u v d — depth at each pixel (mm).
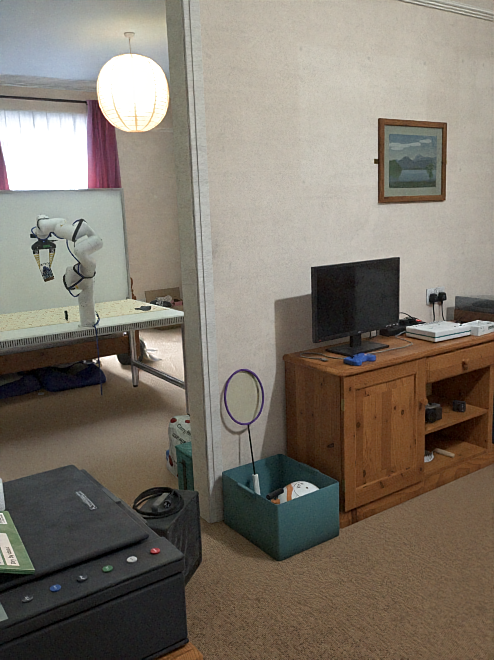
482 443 3216
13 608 811
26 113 6458
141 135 7229
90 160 6796
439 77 3186
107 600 858
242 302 2675
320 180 2831
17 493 1125
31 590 849
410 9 3006
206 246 2517
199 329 2571
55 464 3451
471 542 2492
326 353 2799
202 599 2197
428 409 2990
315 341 2664
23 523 1014
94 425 4067
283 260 2771
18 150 6416
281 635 1995
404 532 2589
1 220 4248
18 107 6427
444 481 3003
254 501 2486
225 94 2492
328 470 2665
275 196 2699
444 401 3319
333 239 2923
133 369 4890
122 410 4356
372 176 3012
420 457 2860
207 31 2410
